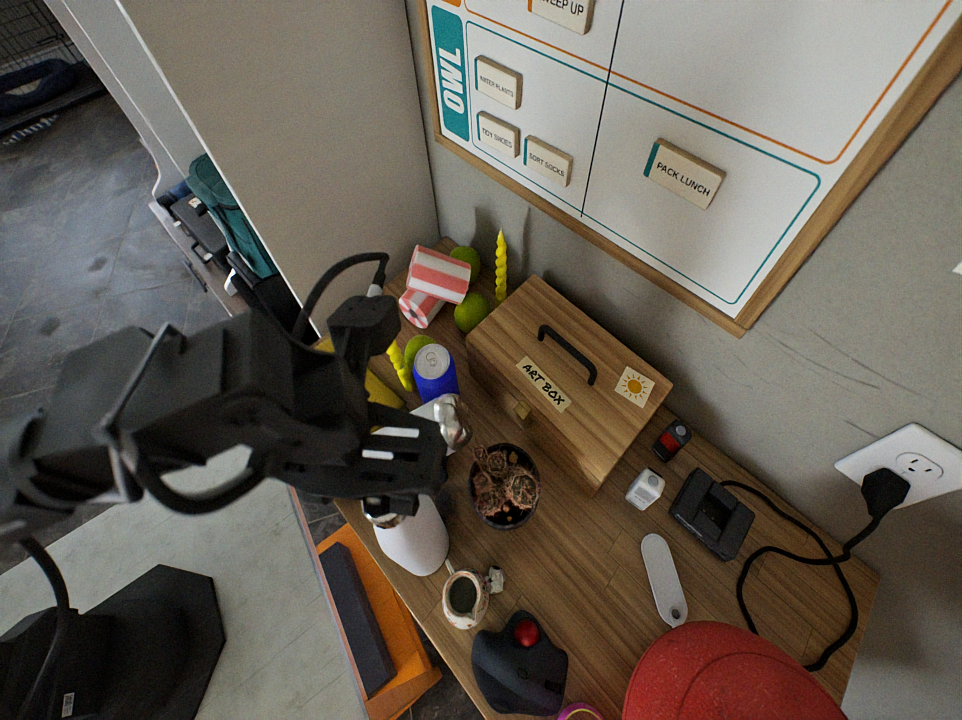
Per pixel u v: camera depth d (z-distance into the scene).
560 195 0.548
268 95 0.503
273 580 0.572
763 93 0.322
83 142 2.566
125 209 2.217
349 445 0.235
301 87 0.528
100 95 2.855
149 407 0.178
